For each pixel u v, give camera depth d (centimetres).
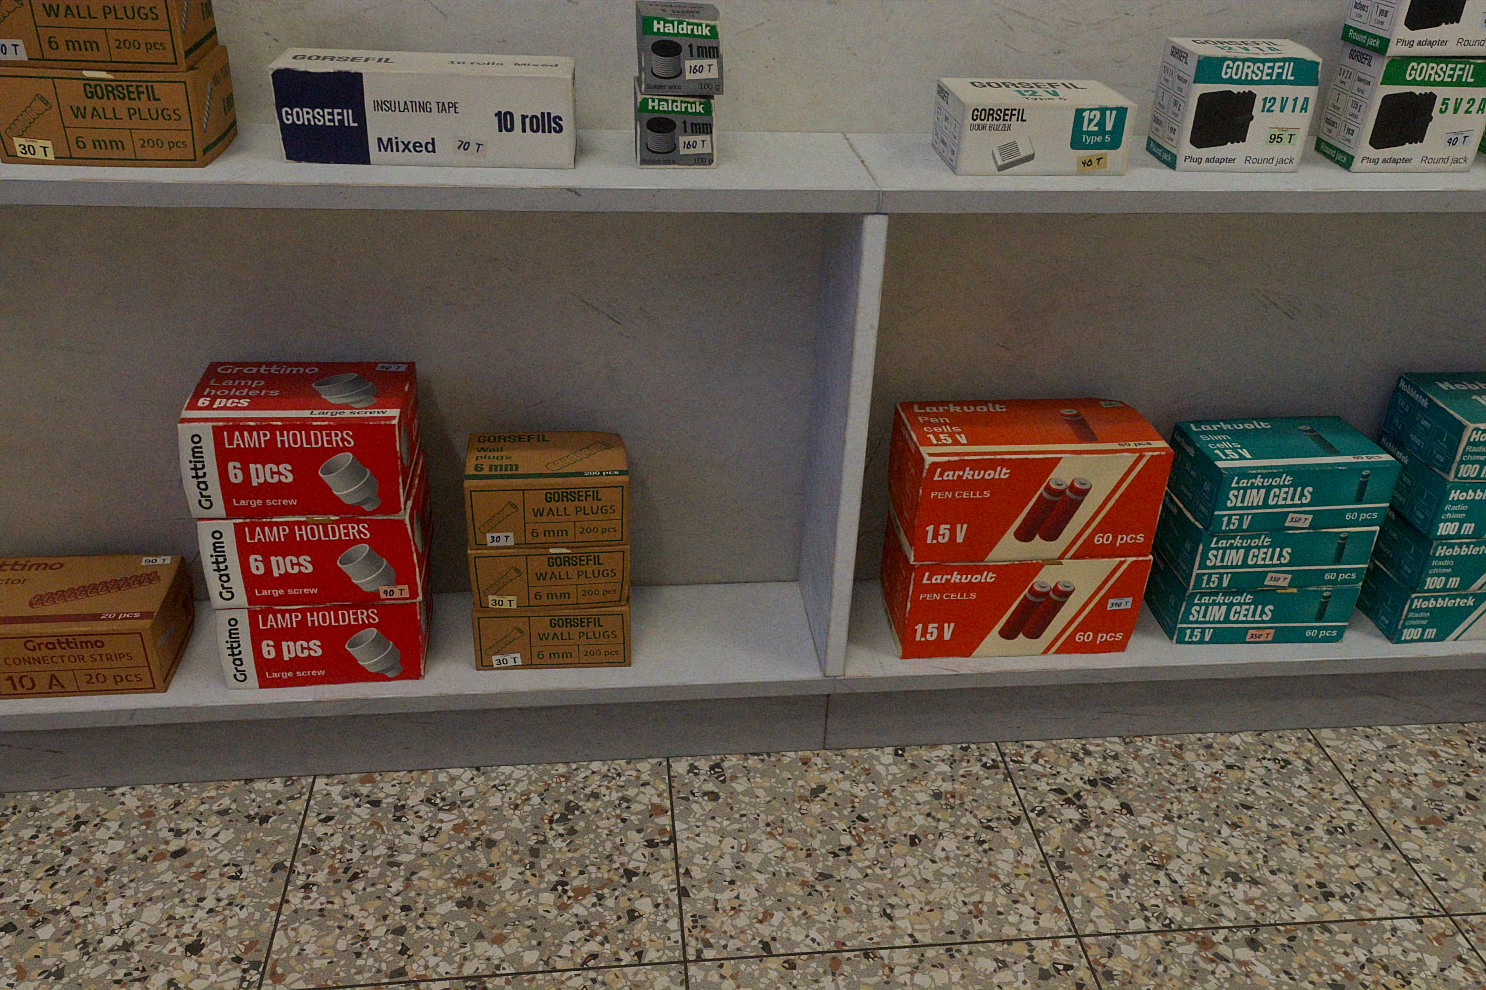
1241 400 116.6
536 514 99.8
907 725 114.4
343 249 99.9
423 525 103.9
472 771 110.6
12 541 109.2
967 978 94.1
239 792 107.4
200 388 96.6
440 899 98.4
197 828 103.8
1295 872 104.7
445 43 93.2
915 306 108.0
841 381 97.2
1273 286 111.1
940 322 109.0
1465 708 121.4
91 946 93.6
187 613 108.4
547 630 105.5
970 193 87.9
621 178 86.5
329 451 93.9
